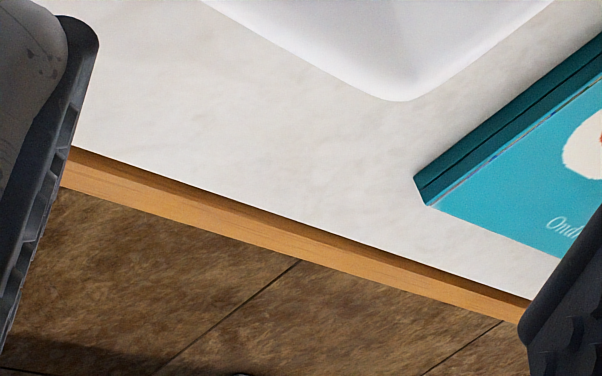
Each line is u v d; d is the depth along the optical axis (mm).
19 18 76
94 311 1898
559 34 293
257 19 175
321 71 274
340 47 188
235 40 256
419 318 2304
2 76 72
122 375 2102
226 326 2080
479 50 199
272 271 1977
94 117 262
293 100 280
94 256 1772
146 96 262
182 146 280
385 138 305
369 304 2187
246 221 315
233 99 272
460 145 316
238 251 1892
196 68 260
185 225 1784
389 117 298
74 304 1862
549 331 92
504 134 308
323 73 275
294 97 279
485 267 383
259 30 177
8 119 71
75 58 78
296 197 314
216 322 2056
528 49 294
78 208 1664
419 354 2441
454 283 385
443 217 348
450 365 2539
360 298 2157
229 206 308
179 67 258
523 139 308
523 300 416
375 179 319
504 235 347
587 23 293
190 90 265
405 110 298
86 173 276
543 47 295
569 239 363
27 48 74
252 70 266
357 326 2245
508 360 2621
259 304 2054
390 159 314
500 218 338
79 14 235
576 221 355
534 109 304
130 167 283
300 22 181
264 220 318
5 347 1900
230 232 316
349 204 325
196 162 287
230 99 272
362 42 192
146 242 1787
